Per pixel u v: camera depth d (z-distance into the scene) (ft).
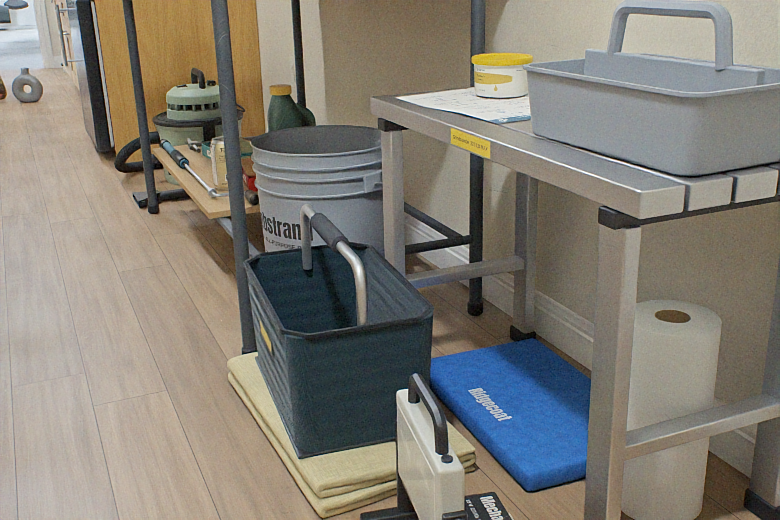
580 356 5.288
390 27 7.216
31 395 5.106
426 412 3.429
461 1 6.047
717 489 4.053
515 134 3.755
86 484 4.227
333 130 6.351
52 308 6.369
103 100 10.635
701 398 3.610
